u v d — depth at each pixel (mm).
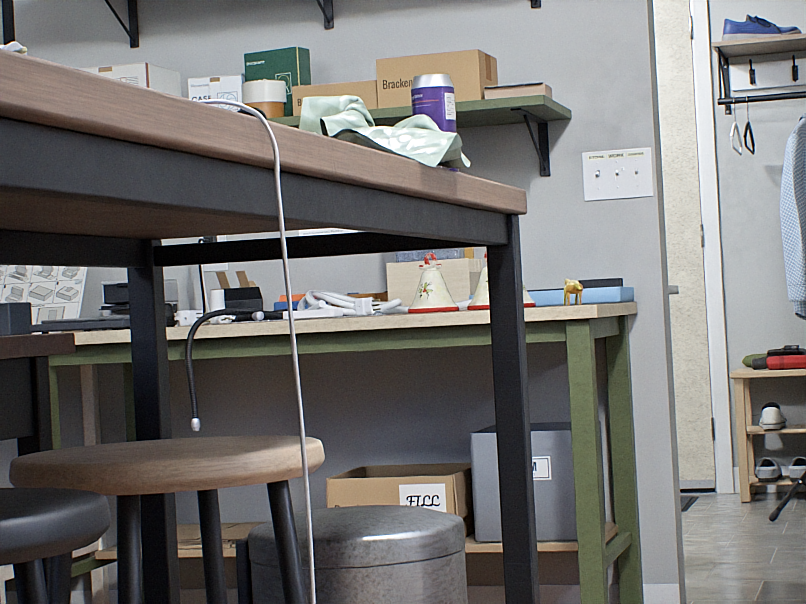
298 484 4337
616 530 4034
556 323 3591
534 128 4173
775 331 6754
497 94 3882
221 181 1328
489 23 4200
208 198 1300
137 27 4431
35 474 1626
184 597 4415
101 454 1702
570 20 4148
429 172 1871
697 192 6830
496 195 2191
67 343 2359
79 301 4315
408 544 2093
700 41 6806
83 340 3832
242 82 4252
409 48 4253
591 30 4135
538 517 3823
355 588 2077
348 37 4294
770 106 6752
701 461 6834
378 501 3913
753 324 6776
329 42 4307
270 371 4354
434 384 4243
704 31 6802
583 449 3563
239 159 1346
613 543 3870
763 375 6433
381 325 3653
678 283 6852
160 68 4195
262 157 1367
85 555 4491
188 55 4405
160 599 2472
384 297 4128
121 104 1116
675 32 6847
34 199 1637
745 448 6465
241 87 4096
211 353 3791
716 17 6803
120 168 1152
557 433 3810
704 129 6805
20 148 1020
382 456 4279
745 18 6774
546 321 3596
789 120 6734
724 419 6794
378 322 3655
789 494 5851
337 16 4301
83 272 4350
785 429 6474
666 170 6861
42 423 2336
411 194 1847
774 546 5308
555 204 4161
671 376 4172
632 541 4045
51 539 1171
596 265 4137
